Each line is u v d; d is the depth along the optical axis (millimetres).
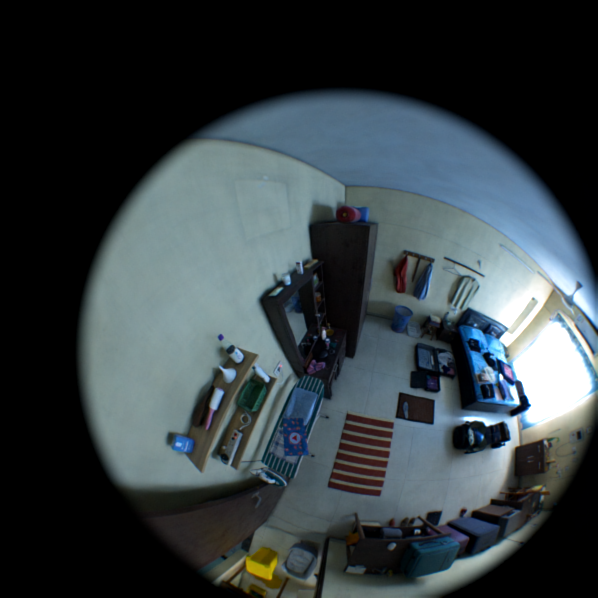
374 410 2027
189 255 276
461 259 1616
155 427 204
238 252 518
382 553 384
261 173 303
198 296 399
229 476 625
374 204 1441
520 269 982
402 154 269
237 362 636
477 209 641
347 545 644
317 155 369
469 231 1162
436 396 2108
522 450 858
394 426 1861
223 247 419
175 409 331
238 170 190
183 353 382
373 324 3165
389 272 2394
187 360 407
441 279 2093
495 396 1486
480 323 2284
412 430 1800
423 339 2917
